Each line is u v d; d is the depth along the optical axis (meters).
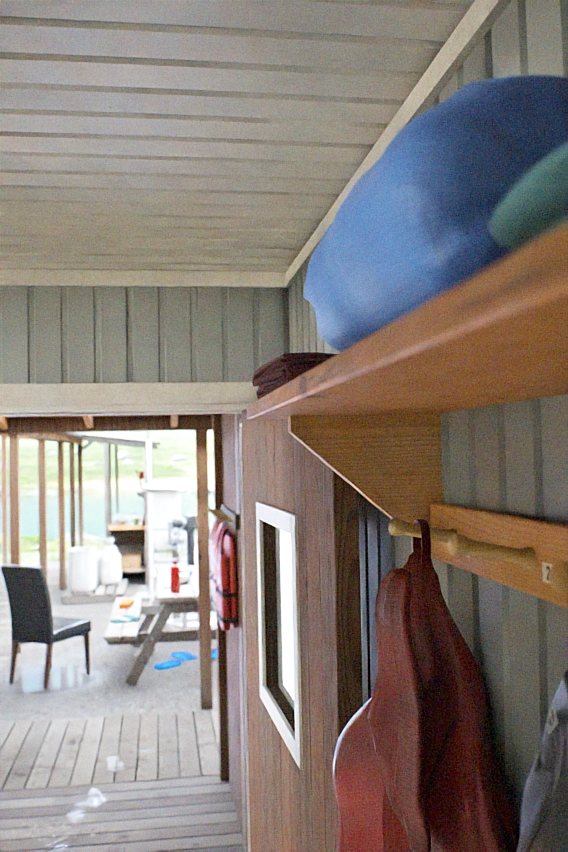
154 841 3.924
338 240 0.618
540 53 0.764
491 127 0.508
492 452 0.896
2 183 1.470
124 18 0.922
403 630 0.901
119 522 12.364
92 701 6.236
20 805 4.355
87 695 6.397
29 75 1.054
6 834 4.013
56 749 5.201
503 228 0.358
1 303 2.138
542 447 0.793
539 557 0.748
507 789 0.869
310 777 1.413
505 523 0.821
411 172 0.513
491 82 0.524
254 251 2.014
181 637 6.785
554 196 0.310
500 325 0.313
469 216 0.503
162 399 2.184
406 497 1.046
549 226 0.341
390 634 0.913
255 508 1.992
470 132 0.505
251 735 2.121
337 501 1.227
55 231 1.794
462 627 0.992
